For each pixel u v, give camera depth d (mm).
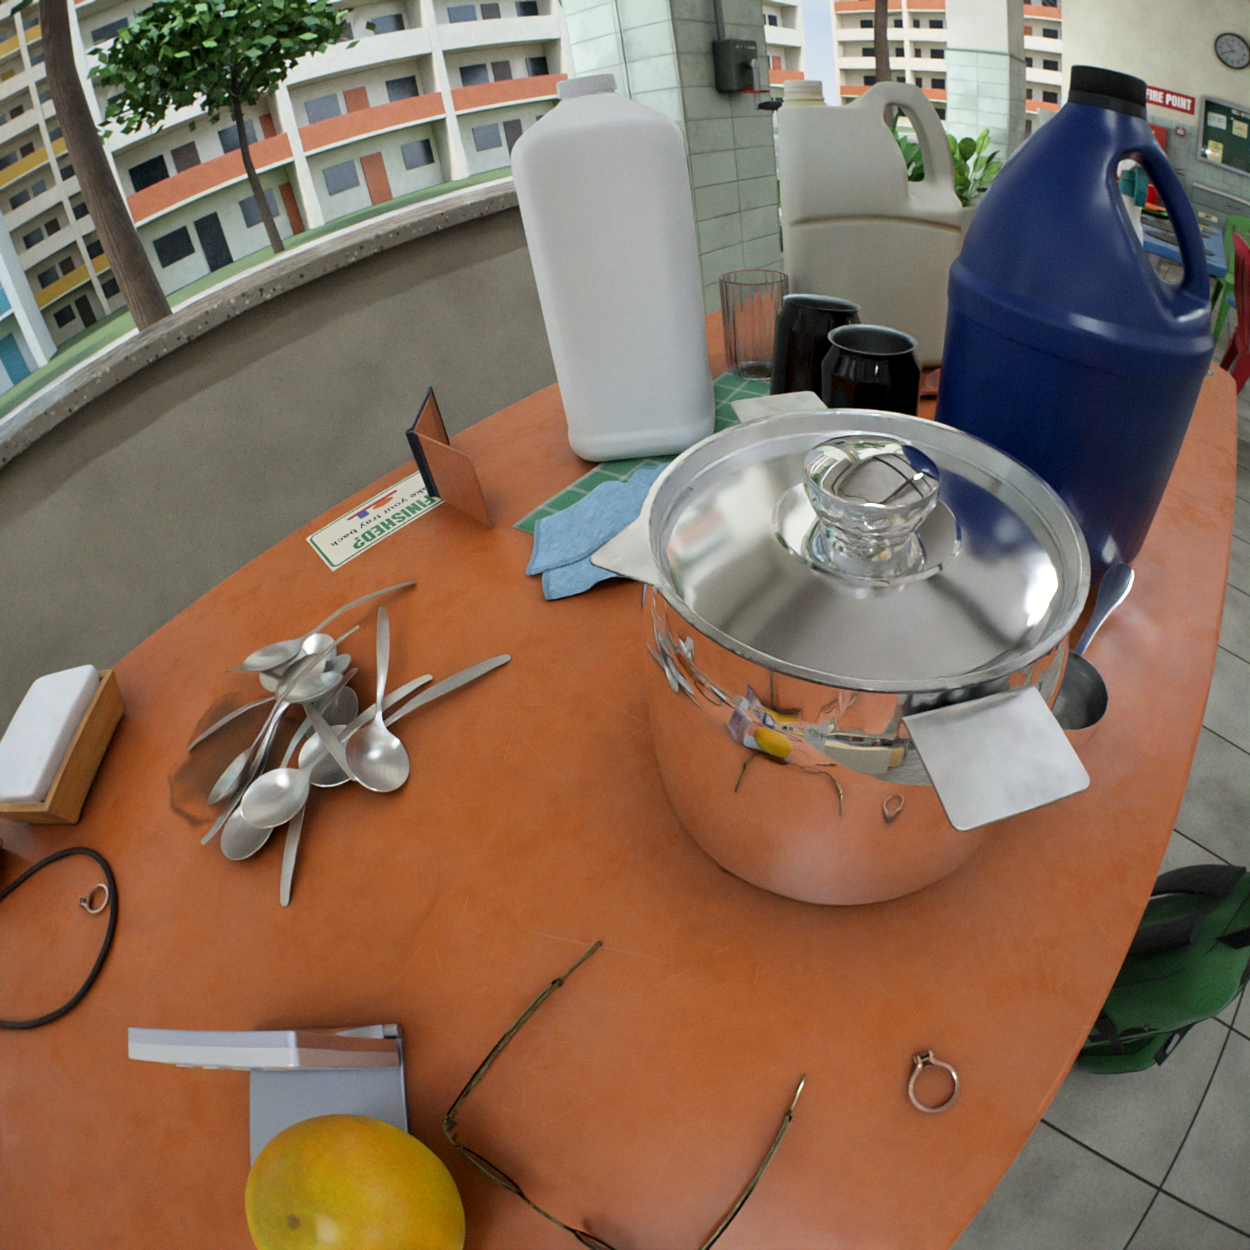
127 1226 144
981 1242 547
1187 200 188
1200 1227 435
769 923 245
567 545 421
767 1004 222
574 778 307
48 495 821
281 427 1144
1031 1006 200
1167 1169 528
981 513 197
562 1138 192
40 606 881
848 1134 181
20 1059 194
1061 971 206
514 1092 206
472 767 318
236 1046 150
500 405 1527
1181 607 328
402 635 395
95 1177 158
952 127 2860
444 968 245
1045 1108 171
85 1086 192
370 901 269
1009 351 259
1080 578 164
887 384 346
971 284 264
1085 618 334
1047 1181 584
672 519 218
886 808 177
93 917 264
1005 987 208
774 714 172
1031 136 216
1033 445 278
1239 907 489
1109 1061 615
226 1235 153
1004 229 234
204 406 999
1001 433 289
